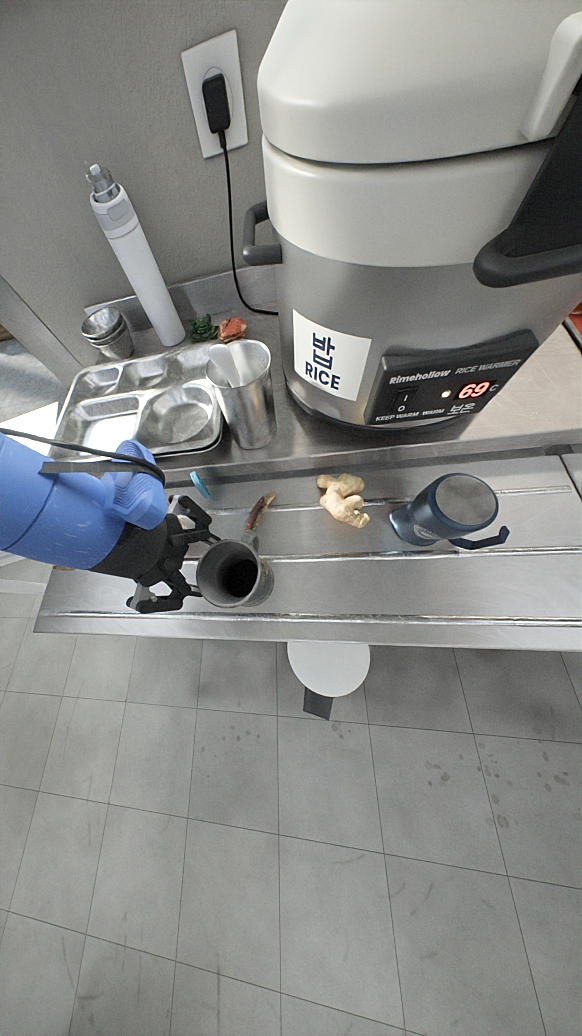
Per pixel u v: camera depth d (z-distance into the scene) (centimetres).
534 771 85.4
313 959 80.2
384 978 76.2
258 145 42.1
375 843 86.7
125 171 44.8
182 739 108.9
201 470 48.0
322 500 43.2
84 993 87.4
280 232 25.9
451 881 80.4
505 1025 69.5
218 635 40.6
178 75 36.7
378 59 14.6
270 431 43.3
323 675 70.5
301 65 17.2
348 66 15.4
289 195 22.3
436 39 13.4
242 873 90.4
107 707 119.6
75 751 115.4
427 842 84.4
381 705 99.8
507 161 15.1
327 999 76.9
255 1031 77.4
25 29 33.9
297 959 80.8
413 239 19.0
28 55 35.5
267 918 85.3
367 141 16.4
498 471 41.3
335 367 31.9
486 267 15.5
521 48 12.5
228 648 118.5
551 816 81.2
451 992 73.1
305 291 27.5
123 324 58.6
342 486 41.8
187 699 114.1
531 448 41.8
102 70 36.4
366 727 98.2
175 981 84.3
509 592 35.1
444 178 16.1
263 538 45.1
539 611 33.7
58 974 90.3
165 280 59.6
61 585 49.9
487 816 83.9
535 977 71.3
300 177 20.4
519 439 38.4
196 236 52.5
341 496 41.4
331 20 15.7
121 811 103.9
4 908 100.0
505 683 94.9
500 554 36.8
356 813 90.2
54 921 95.7
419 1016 72.7
